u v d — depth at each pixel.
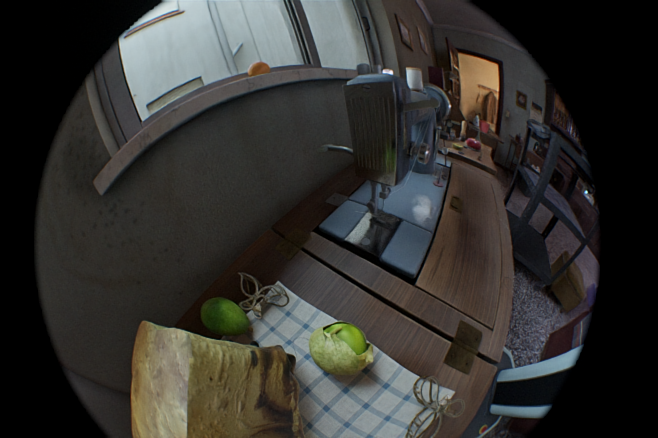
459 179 0.293
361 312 0.178
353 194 0.316
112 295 0.122
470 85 1.357
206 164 0.218
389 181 0.162
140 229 0.161
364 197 0.302
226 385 0.054
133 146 0.091
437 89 0.205
